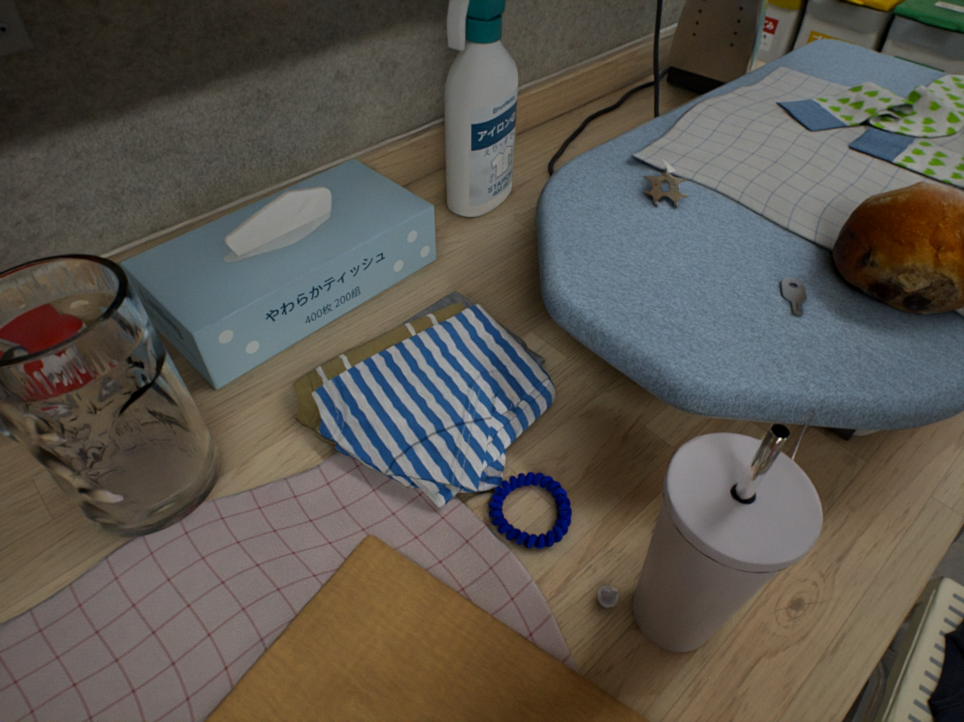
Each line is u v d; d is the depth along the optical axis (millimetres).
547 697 338
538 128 783
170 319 467
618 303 436
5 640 357
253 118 544
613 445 458
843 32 2048
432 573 389
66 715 332
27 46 402
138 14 445
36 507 417
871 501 430
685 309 433
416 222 552
